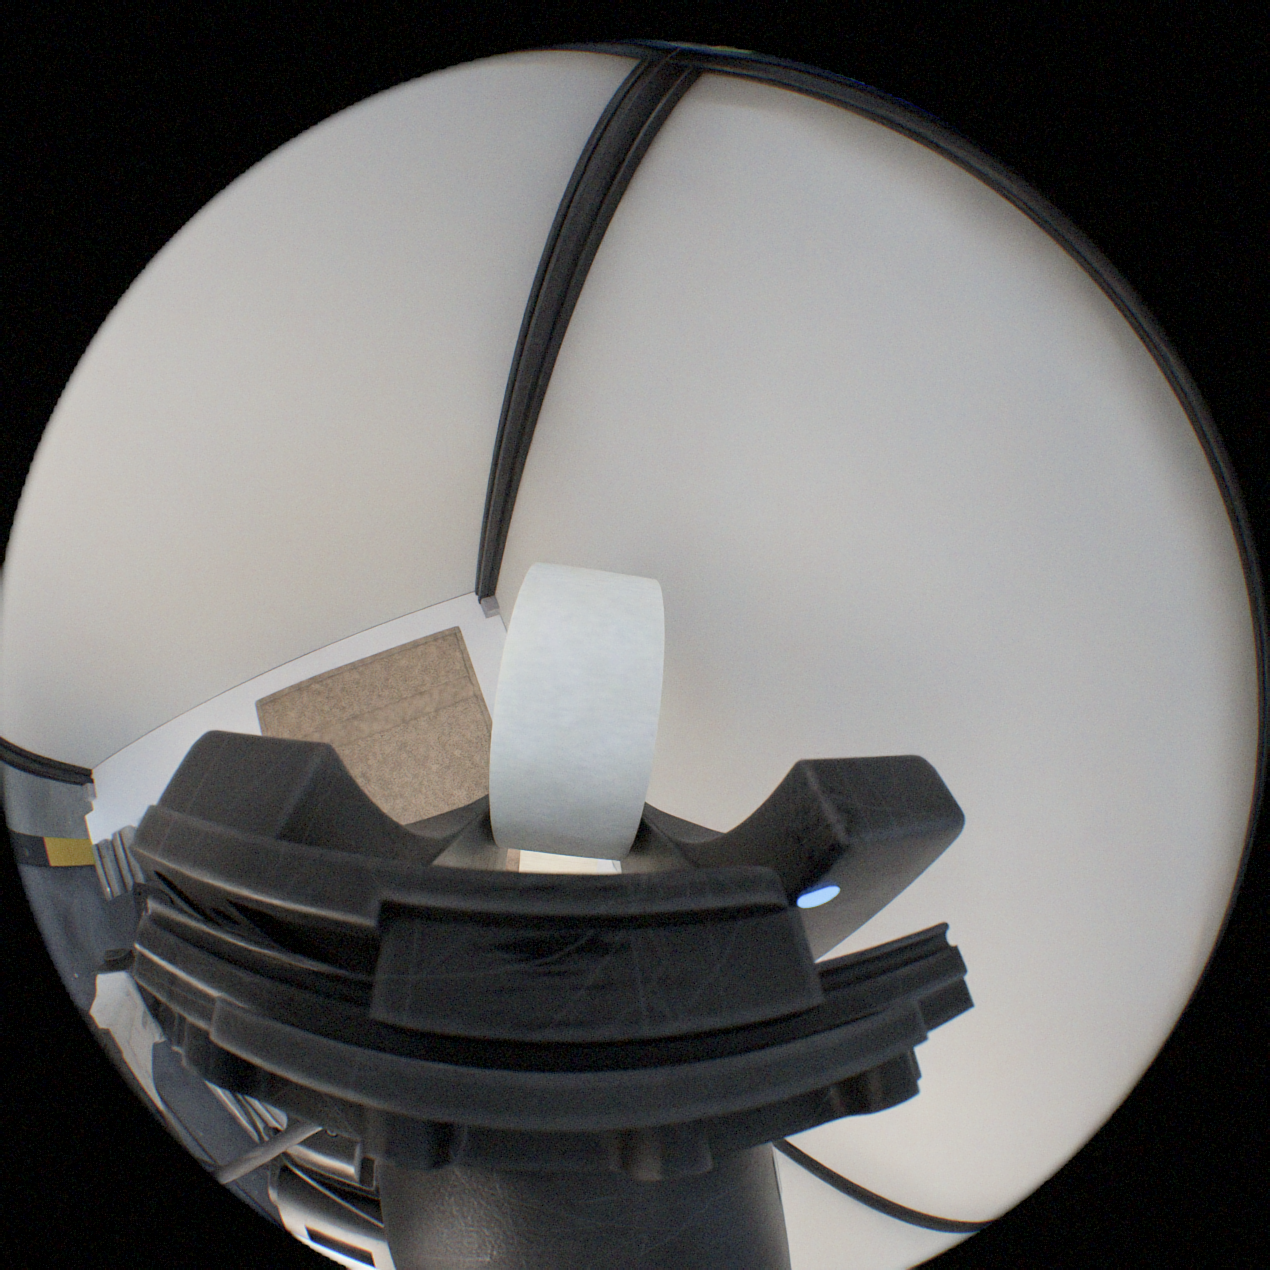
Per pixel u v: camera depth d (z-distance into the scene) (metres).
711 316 0.113
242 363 0.103
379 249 0.095
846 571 0.119
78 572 0.093
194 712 0.324
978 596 0.085
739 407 0.125
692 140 0.065
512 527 0.359
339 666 0.411
